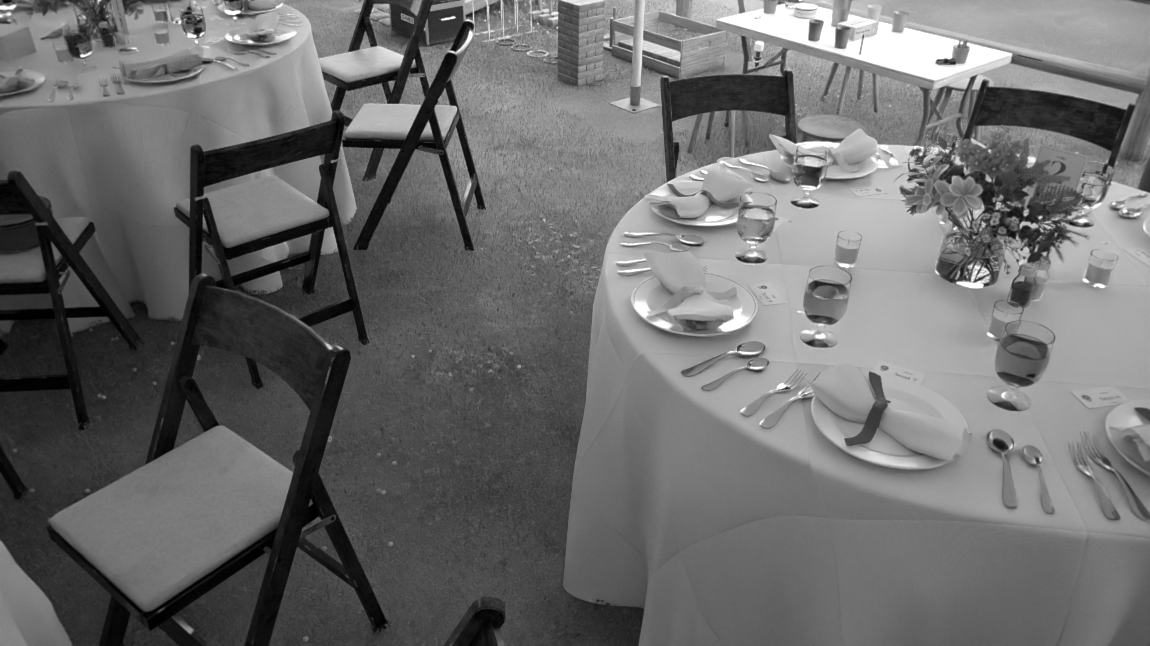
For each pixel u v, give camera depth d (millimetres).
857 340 1792
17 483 2473
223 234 2796
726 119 4890
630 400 1814
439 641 2121
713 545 1686
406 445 2701
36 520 2430
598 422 1956
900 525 1443
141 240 3114
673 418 1699
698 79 3117
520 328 3236
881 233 2177
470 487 2553
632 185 4268
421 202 4093
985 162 1911
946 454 1427
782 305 1899
